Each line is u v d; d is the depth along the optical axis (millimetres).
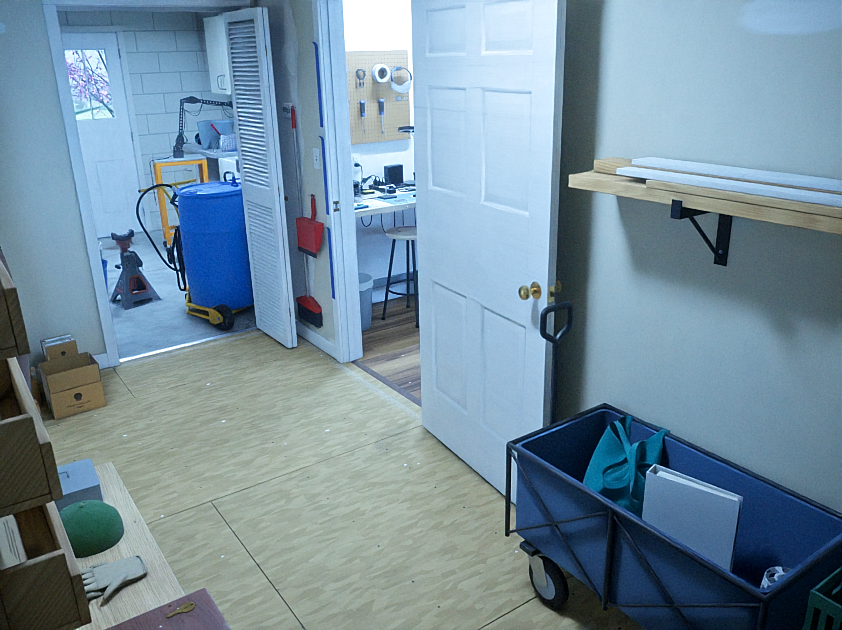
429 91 2927
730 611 1736
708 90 2009
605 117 2326
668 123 2138
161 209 7003
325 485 3105
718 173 1910
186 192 4894
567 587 2316
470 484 3084
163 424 3662
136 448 3441
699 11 1980
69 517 2004
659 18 2087
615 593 2064
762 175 1815
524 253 2543
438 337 3245
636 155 2258
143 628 1265
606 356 2548
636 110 2221
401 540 2740
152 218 7822
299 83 4041
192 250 4900
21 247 3931
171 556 2683
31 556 989
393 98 4987
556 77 2235
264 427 3607
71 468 2304
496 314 2796
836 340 1862
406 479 3133
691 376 2265
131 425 3660
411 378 4108
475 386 3024
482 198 2722
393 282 5092
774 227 1936
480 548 2683
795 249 1901
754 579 2148
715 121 2011
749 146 1945
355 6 4671
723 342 2143
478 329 2917
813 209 1623
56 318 4131
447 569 2579
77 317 4196
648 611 1968
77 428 3644
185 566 2628
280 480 3150
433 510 2915
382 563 2618
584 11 2304
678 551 1812
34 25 3693
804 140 1821
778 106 1857
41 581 835
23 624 836
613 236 2405
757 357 2060
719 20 1938
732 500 2036
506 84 2454
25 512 1087
